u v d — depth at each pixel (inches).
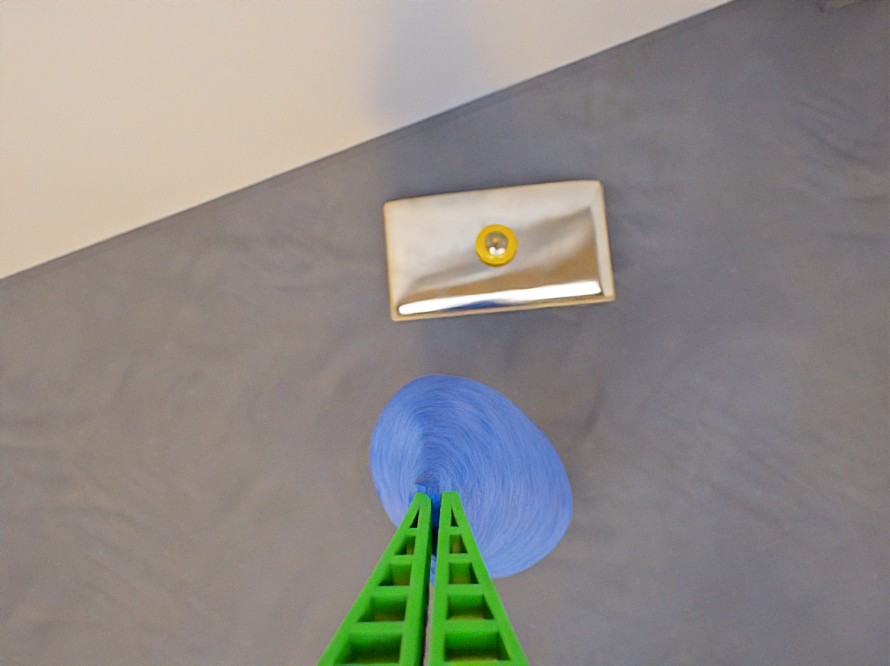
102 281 24.12
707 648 21.17
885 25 23.18
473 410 11.96
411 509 7.10
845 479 21.48
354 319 23.28
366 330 23.20
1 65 14.96
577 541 21.84
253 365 23.34
